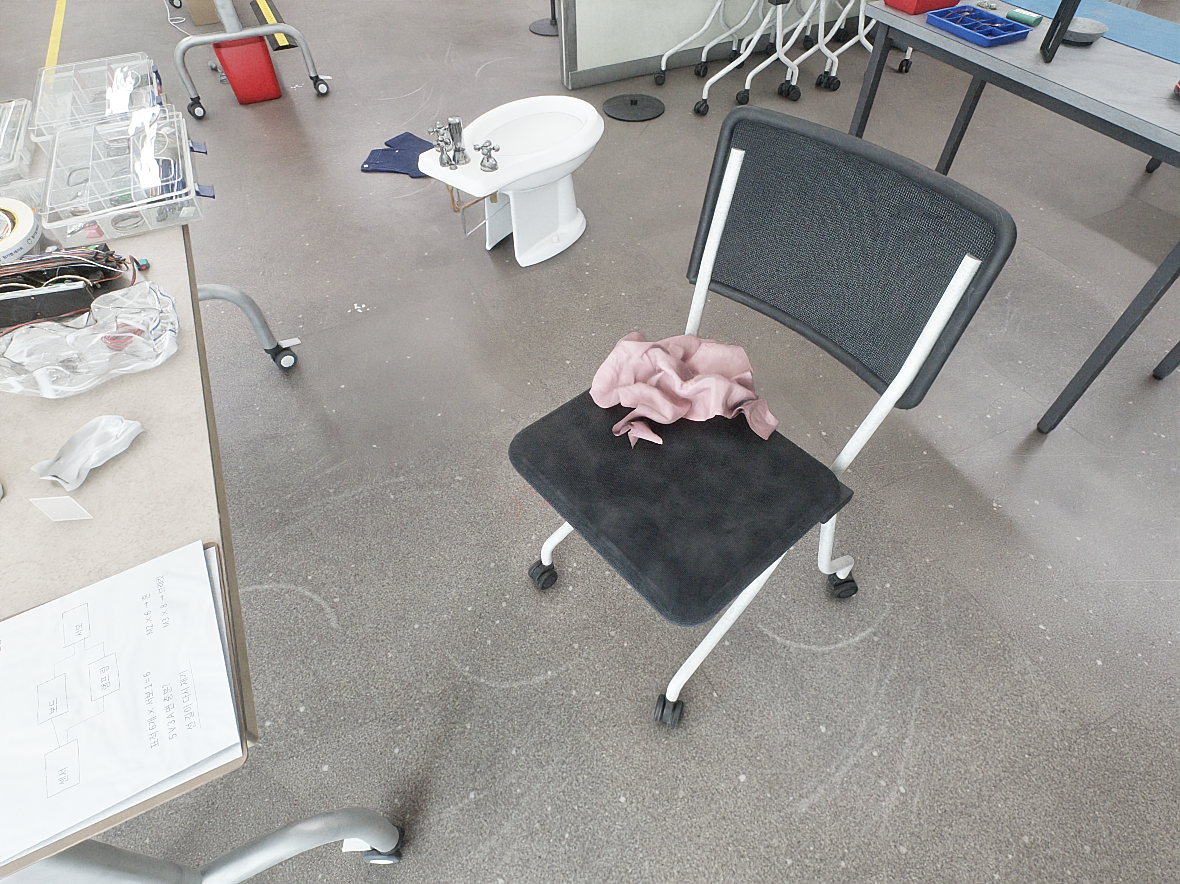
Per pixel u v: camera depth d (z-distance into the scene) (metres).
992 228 0.762
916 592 1.374
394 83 3.143
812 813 1.108
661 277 2.105
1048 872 1.051
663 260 2.166
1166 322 1.936
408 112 2.930
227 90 3.107
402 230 2.299
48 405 0.753
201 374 0.785
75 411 0.746
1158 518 1.488
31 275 0.894
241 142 2.753
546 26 3.599
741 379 1.050
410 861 1.069
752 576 0.895
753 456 1.014
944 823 1.097
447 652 1.298
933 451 1.623
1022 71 1.369
